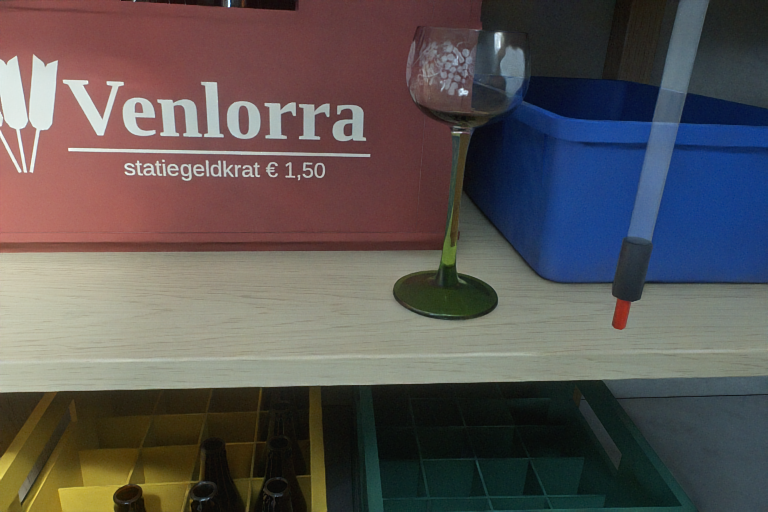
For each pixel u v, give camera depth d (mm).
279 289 392
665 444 1000
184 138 405
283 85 401
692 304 404
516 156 464
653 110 644
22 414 713
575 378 342
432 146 433
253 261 433
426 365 327
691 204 404
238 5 789
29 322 334
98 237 420
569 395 806
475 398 859
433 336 344
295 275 414
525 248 452
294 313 361
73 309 351
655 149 384
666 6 853
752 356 351
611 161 384
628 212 402
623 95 704
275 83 400
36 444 594
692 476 930
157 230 427
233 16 379
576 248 409
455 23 401
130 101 390
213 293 381
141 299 368
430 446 804
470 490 756
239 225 434
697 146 386
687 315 387
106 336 324
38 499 607
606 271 420
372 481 545
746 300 415
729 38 881
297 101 407
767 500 890
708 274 431
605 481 693
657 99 637
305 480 697
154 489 673
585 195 393
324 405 1070
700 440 1014
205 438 783
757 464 965
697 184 398
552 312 381
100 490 664
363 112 416
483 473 747
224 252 447
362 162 430
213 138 408
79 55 376
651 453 602
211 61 389
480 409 866
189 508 671
